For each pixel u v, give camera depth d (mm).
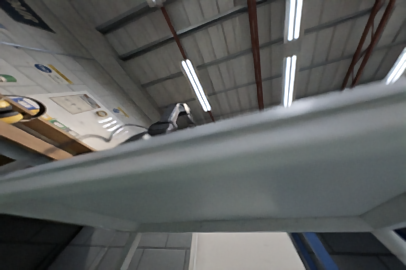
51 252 716
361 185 185
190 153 103
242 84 2176
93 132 1148
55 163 190
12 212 249
